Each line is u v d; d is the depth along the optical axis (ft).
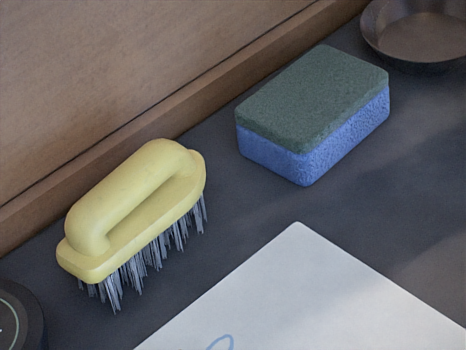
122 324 2.049
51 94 2.206
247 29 2.540
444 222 2.146
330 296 2.032
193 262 2.154
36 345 1.905
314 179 2.278
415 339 1.923
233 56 2.558
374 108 2.363
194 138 2.460
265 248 2.155
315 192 2.266
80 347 2.016
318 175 2.284
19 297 2.004
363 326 1.964
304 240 2.158
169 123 2.470
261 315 2.019
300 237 2.166
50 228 2.287
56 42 2.167
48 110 2.216
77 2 2.166
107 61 2.279
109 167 2.390
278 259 2.126
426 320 1.954
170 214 2.100
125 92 2.347
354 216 2.195
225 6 2.462
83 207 2.011
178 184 2.149
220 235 2.204
